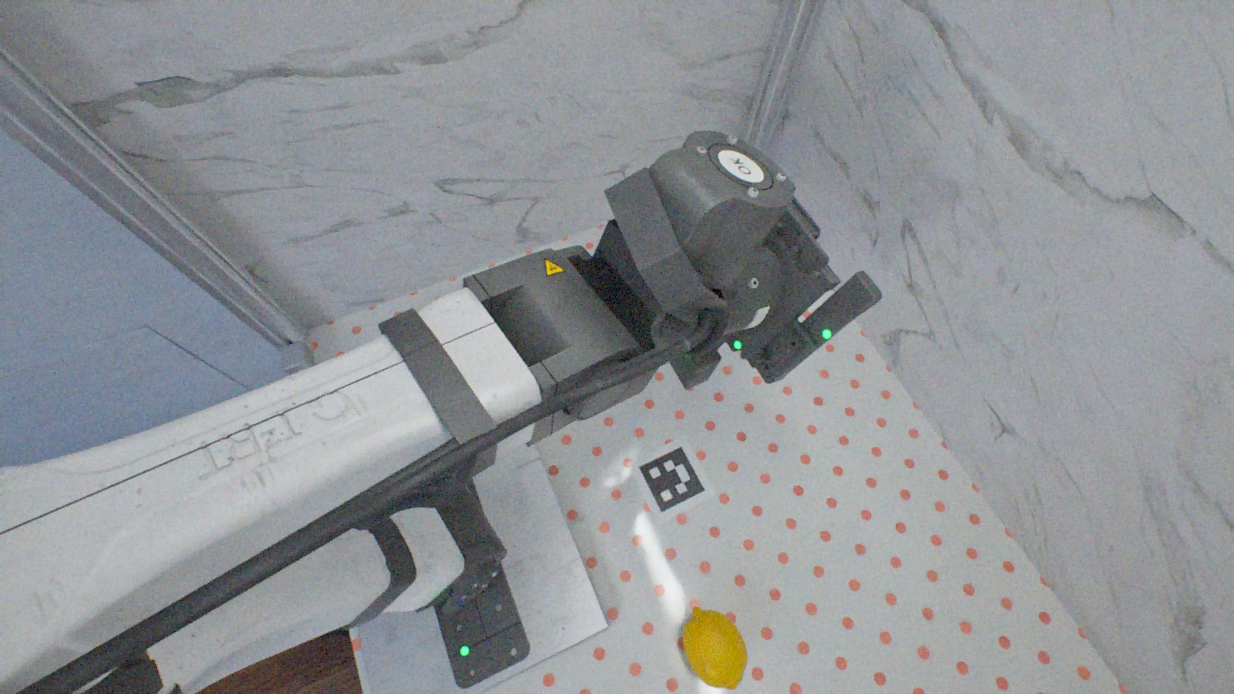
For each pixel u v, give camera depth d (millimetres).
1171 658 457
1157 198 347
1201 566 407
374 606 339
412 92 463
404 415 203
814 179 650
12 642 143
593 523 571
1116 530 459
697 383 435
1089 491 469
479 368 220
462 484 221
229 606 253
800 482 592
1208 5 295
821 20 548
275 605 271
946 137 468
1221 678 424
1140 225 361
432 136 508
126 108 383
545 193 638
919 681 513
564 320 243
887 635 530
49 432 896
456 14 424
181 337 839
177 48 366
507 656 496
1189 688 452
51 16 326
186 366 898
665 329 288
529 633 513
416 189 552
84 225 629
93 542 158
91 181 388
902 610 539
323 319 659
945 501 586
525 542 547
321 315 652
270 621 265
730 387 639
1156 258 360
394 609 374
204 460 177
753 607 539
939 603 543
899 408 630
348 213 542
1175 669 457
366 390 203
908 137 504
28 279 656
